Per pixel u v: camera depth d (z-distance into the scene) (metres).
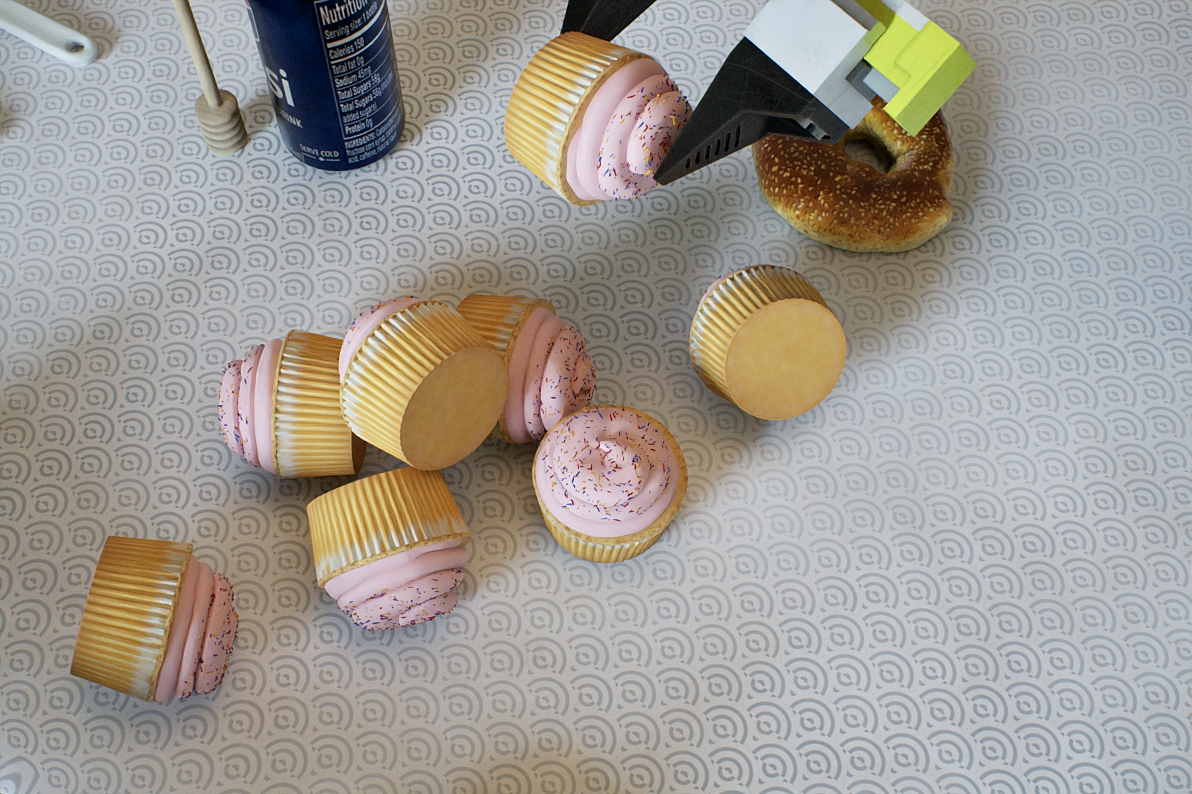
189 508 0.664
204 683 0.596
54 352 0.703
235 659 0.630
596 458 0.613
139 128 0.767
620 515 0.611
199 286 0.720
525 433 0.652
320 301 0.716
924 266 0.724
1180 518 0.659
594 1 0.596
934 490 0.666
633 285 0.719
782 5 0.549
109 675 0.584
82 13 0.805
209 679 0.596
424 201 0.744
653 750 0.611
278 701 0.621
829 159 0.721
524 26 0.799
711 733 0.614
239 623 0.638
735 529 0.658
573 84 0.570
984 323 0.708
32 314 0.713
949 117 0.768
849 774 0.606
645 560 0.651
